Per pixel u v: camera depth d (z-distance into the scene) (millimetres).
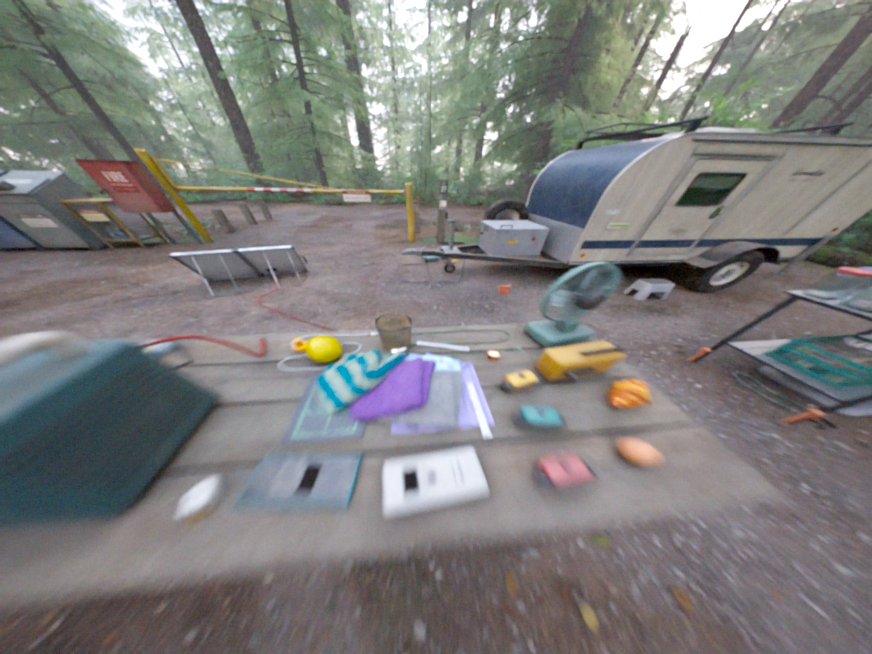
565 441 399
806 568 764
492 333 672
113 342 301
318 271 3002
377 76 21661
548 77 7172
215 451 373
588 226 2081
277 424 415
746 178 1895
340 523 299
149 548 276
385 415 406
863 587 730
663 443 400
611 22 6355
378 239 4570
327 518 303
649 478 352
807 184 1985
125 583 252
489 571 742
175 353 570
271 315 2053
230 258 2387
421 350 600
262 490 321
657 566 760
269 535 288
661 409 460
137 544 278
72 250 3553
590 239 2189
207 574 259
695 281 2535
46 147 11854
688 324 2068
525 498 327
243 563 267
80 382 262
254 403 460
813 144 1753
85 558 268
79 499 254
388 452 386
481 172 11280
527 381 471
